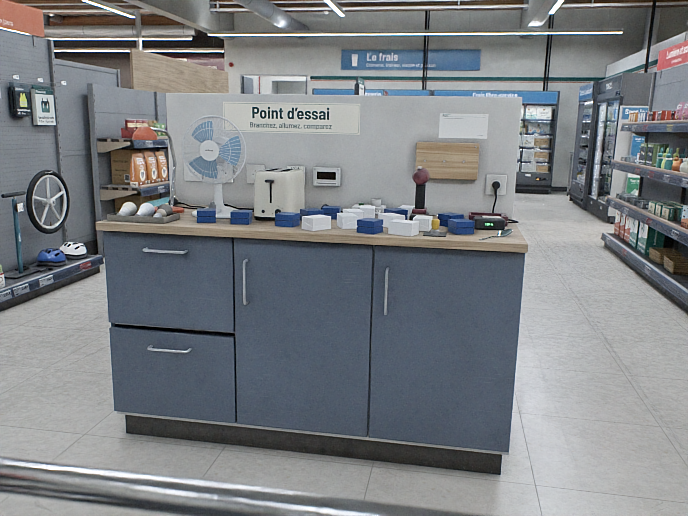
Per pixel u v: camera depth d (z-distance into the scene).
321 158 2.748
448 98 2.602
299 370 2.340
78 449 2.461
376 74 13.655
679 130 5.020
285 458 2.423
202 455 2.433
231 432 2.505
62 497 0.542
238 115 2.774
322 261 2.236
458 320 2.193
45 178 4.862
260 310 2.318
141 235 2.341
